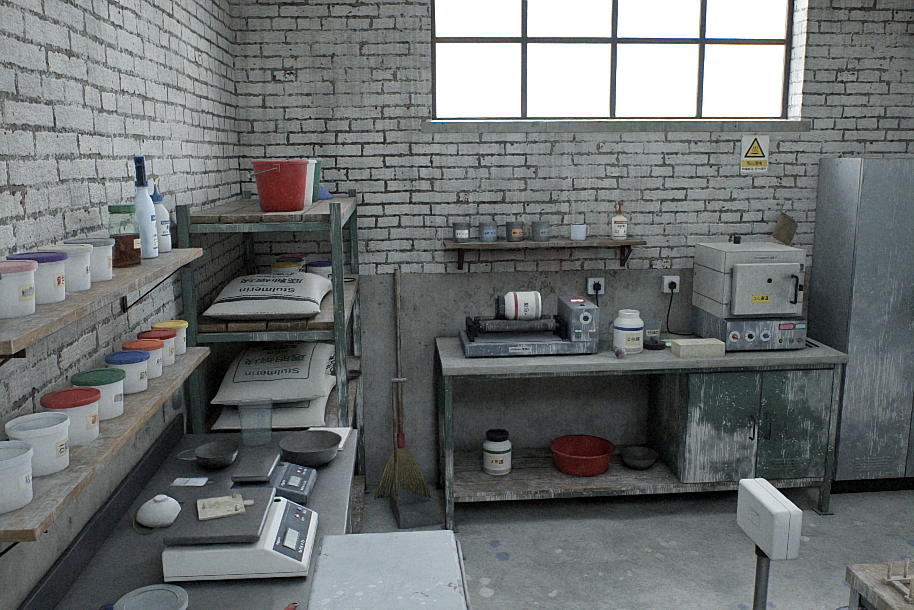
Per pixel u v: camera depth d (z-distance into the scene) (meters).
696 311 4.237
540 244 4.045
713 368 3.824
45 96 1.781
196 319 2.863
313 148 4.068
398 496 4.169
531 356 3.863
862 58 4.188
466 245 4.018
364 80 4.023
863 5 4.135
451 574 0.834
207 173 3.356
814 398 3.882
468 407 4.392
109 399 1.708
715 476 3.922
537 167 4.172
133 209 1.917
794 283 3.849
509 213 4.207
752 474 3.935
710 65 4.307
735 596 3.268
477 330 4.131
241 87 3.985
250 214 2.845
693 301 4.277
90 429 1.574
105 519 2.026
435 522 3.945
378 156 4.100
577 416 4.450
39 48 1.753
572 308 3.817
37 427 1.472
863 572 1.828
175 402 2.610
